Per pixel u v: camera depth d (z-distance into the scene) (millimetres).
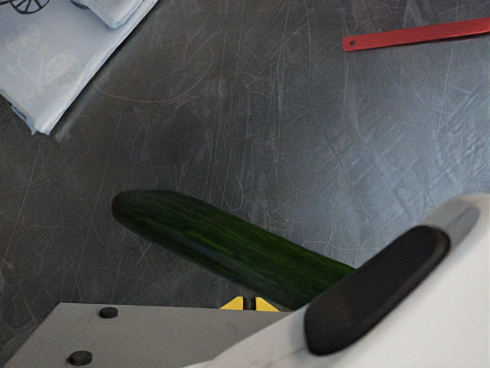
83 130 431
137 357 166
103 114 430
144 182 408
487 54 372
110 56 442
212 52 421
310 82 396
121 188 411
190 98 416
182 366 162
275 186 383
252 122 399
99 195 414
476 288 95
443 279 94
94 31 437
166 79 425
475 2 382
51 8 457
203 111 411
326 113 388
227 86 411
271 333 116
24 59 445
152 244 394
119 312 198
